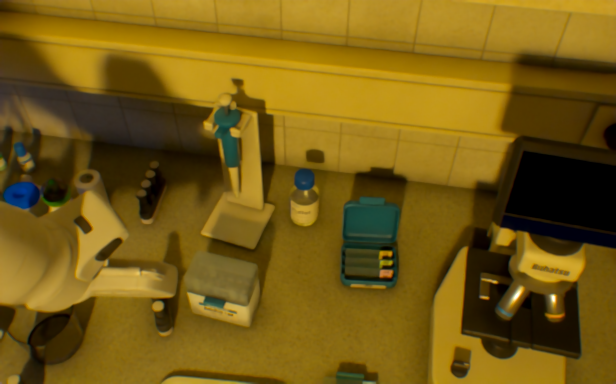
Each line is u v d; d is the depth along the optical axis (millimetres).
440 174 1104
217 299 888
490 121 923
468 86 882
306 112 972
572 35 855
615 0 490
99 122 1154
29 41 957
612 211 594
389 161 1101
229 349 911
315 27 917
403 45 914
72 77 1002
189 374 885
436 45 904
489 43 887
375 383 860
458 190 1115
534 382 824
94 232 620
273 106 974
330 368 891
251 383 864
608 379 880
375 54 916
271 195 1107
